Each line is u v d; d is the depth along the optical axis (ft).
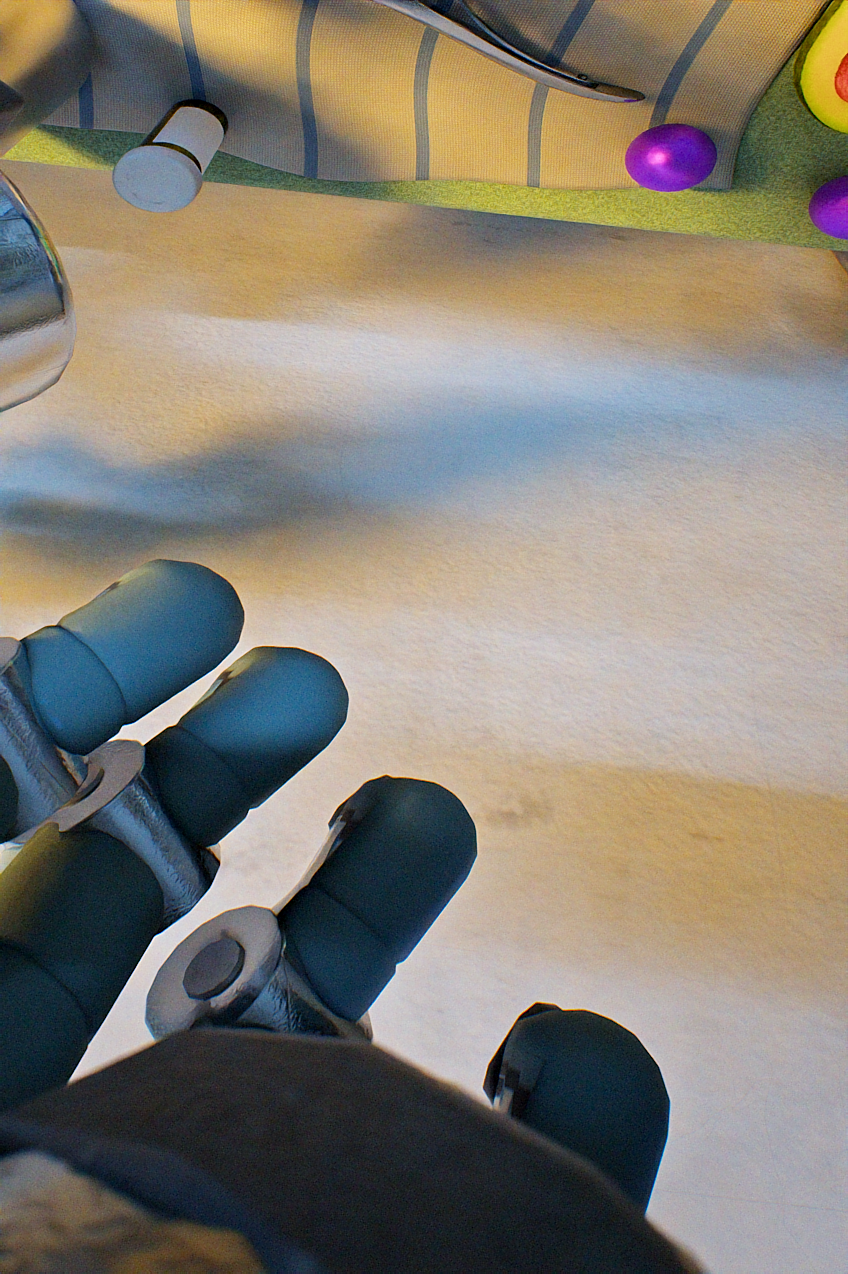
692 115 1.579
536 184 1.709
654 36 1.488
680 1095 0.929
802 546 1.592
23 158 1.791
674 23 1.469
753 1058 0.961
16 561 1.426
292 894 0.320
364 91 1.609
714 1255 0.833
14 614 1.345
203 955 0.297
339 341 1.998
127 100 1.667
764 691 1.339
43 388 0.518
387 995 0.982
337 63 1.576
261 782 0.325
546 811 1.163
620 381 1.959
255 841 1.104
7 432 1.670
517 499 1.632
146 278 2.150
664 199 1.709
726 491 1.695
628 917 1.066
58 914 0.259
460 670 1.327
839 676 1.372
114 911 0.269
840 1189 0.878
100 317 2.001
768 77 1.517
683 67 1.520
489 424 1.802
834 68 1.383
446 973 1.003
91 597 1.381
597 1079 0.258
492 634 1.384
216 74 1.613
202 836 0.309
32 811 0.258
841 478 1.752
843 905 1.097
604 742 1.250
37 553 1.443
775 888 1.107
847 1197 0.874
